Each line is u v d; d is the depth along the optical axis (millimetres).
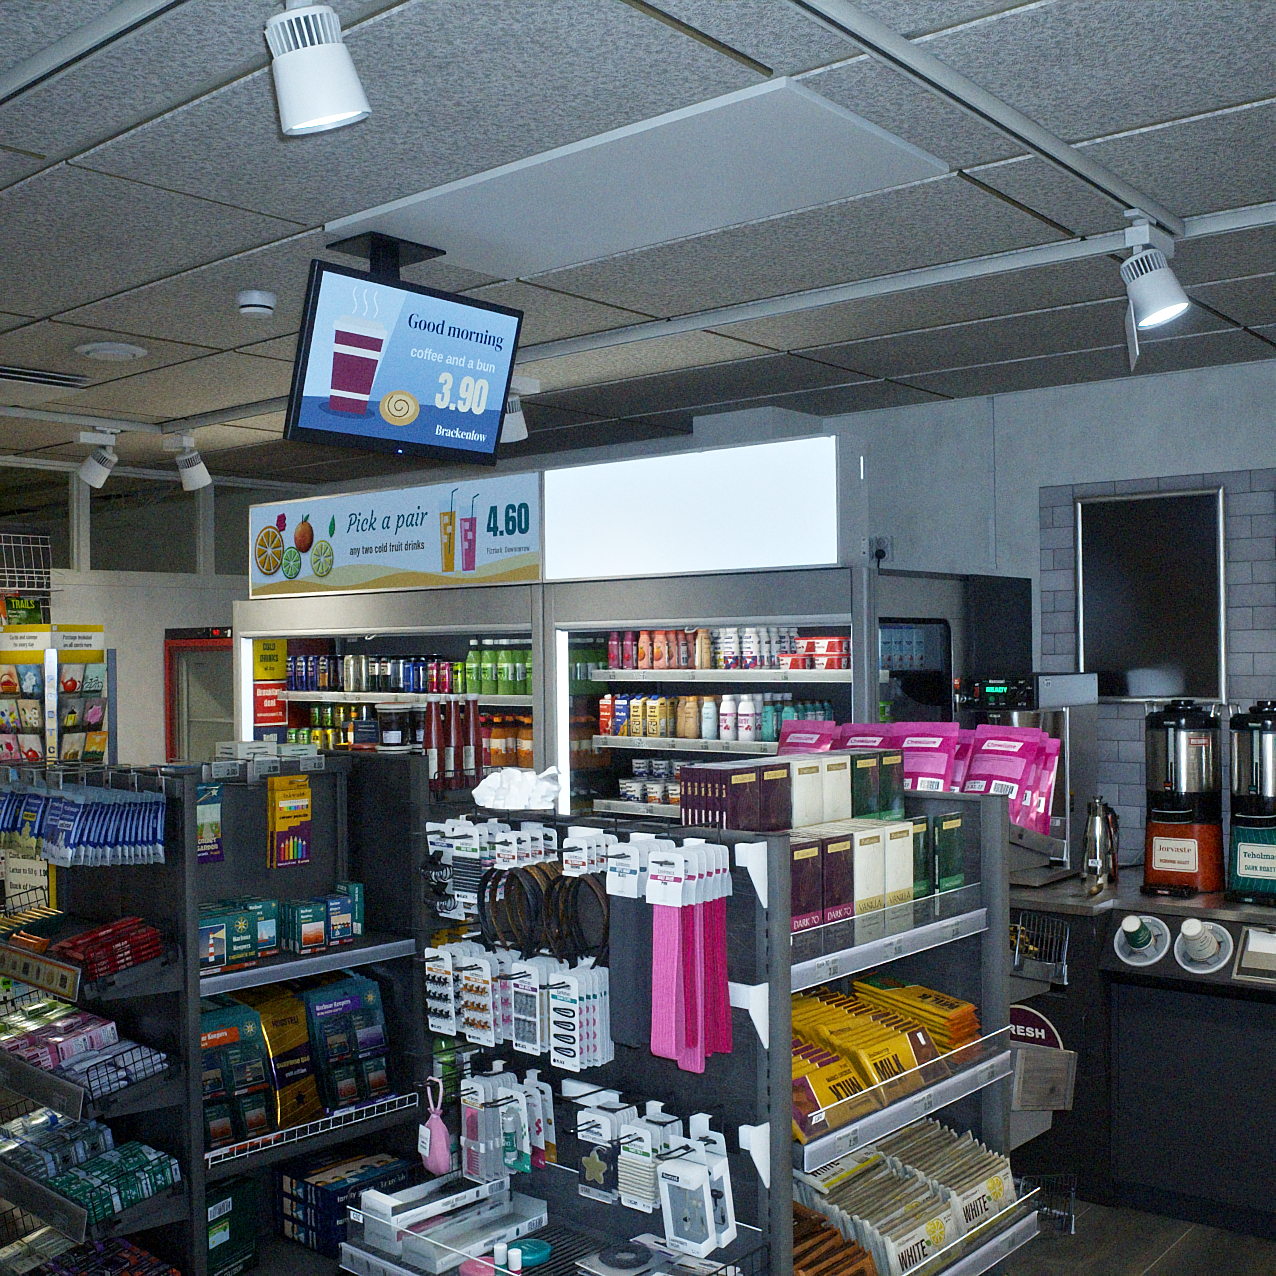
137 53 2163
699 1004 1949
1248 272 3522
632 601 4955
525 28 2100
